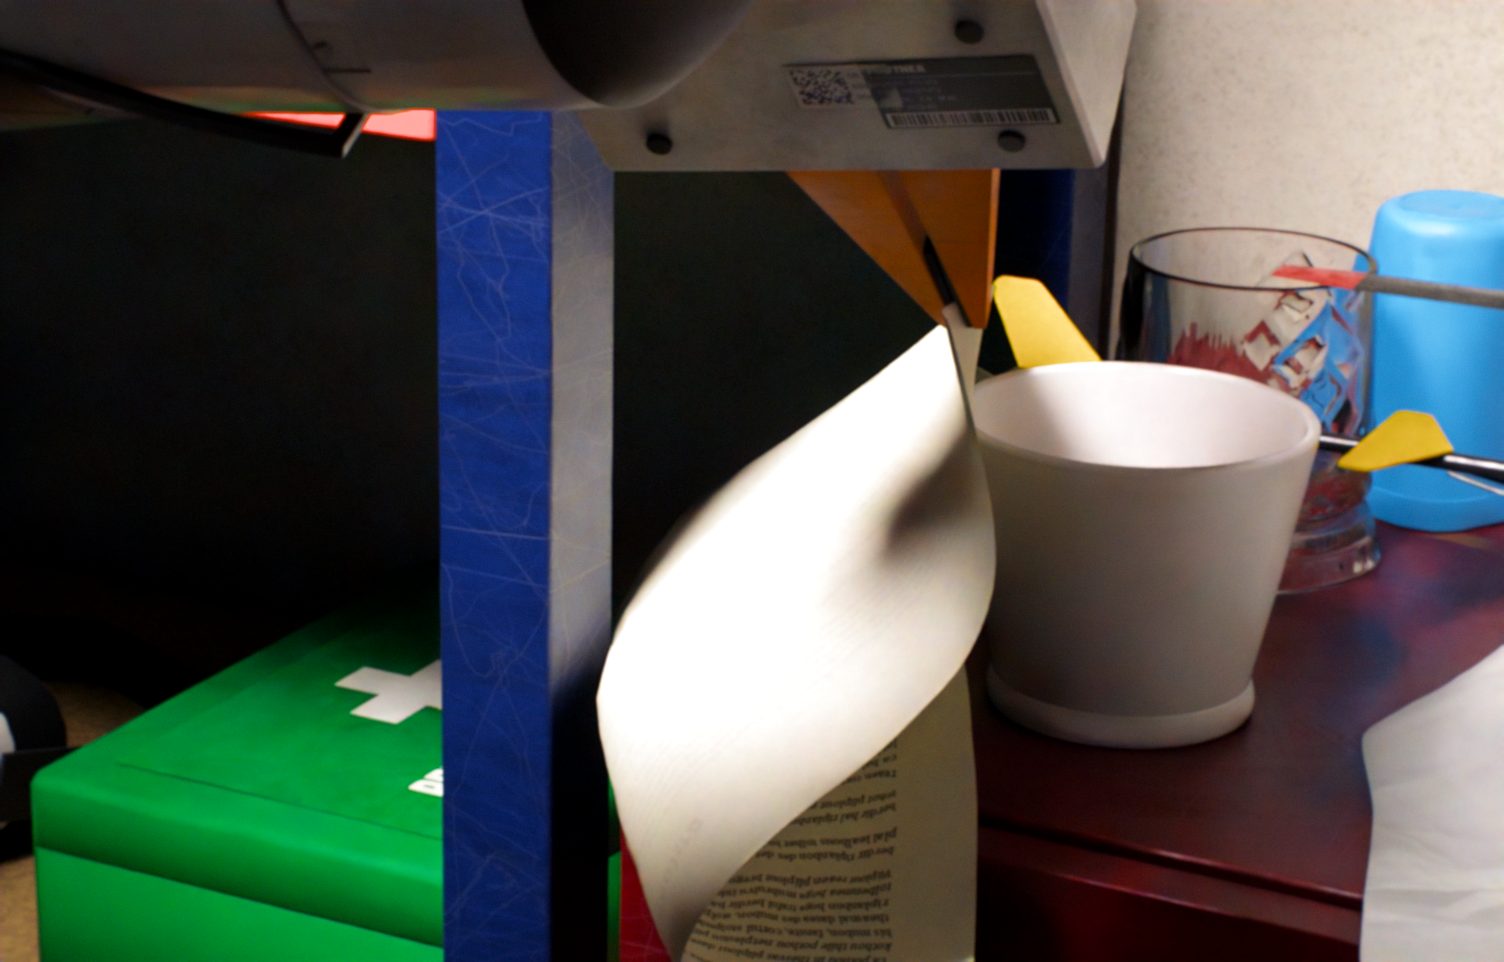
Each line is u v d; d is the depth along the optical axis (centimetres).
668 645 90.9
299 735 113.8
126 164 145.0
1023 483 90.3
